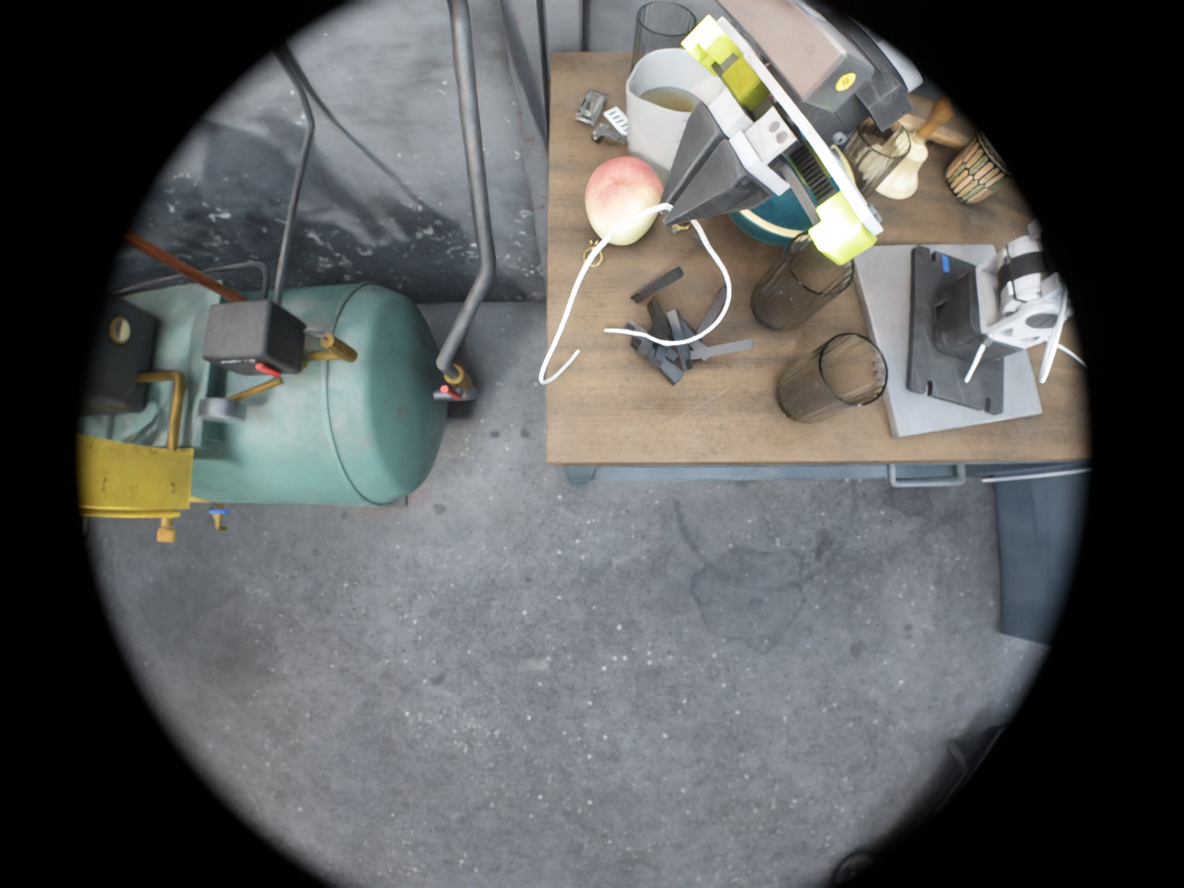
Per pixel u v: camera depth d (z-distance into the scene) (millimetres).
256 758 1170
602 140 497
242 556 1249
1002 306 353
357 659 1217
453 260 1108
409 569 1251
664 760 1189
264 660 1211
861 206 182
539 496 1280
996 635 1233
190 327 637
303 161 588
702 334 414
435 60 554
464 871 1139
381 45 517
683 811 1170
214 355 514
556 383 460
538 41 510
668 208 260
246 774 1162
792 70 144
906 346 455
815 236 205
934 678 1218
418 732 1193
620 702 1210
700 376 462
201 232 892
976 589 1252
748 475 1041
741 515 1277
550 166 492
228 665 1206
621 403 458
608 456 451
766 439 454
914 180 480
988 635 1233
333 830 1147
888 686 1216
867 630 1237
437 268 1144
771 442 454
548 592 1246
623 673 1220
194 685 1194
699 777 1183
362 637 1225
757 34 149
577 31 496
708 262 478
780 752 1192
